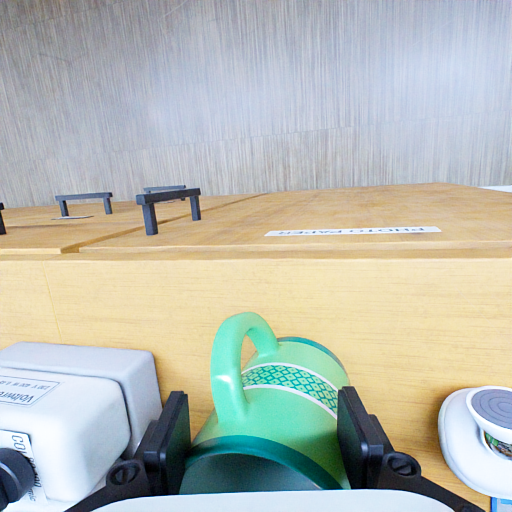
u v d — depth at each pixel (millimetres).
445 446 195
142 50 1108
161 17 1066
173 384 277
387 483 104
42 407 199
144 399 251
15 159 1352
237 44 1030
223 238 294
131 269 258
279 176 1103
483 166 951
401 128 977
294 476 211
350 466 135
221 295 244
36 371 242
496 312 200
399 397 230
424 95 942
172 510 80
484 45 879
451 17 881
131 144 1206
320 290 224
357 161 1031
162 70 1109
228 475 198
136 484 105
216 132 1117
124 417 227
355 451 127
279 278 229
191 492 170
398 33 919
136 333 273
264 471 213
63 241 345
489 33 870
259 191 1133
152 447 117
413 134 974
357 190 810
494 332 203
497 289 196
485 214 319
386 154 1005
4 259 296
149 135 1180
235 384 151
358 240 245
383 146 1002
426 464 238
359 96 983
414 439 235
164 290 255
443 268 201
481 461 183
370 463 117
